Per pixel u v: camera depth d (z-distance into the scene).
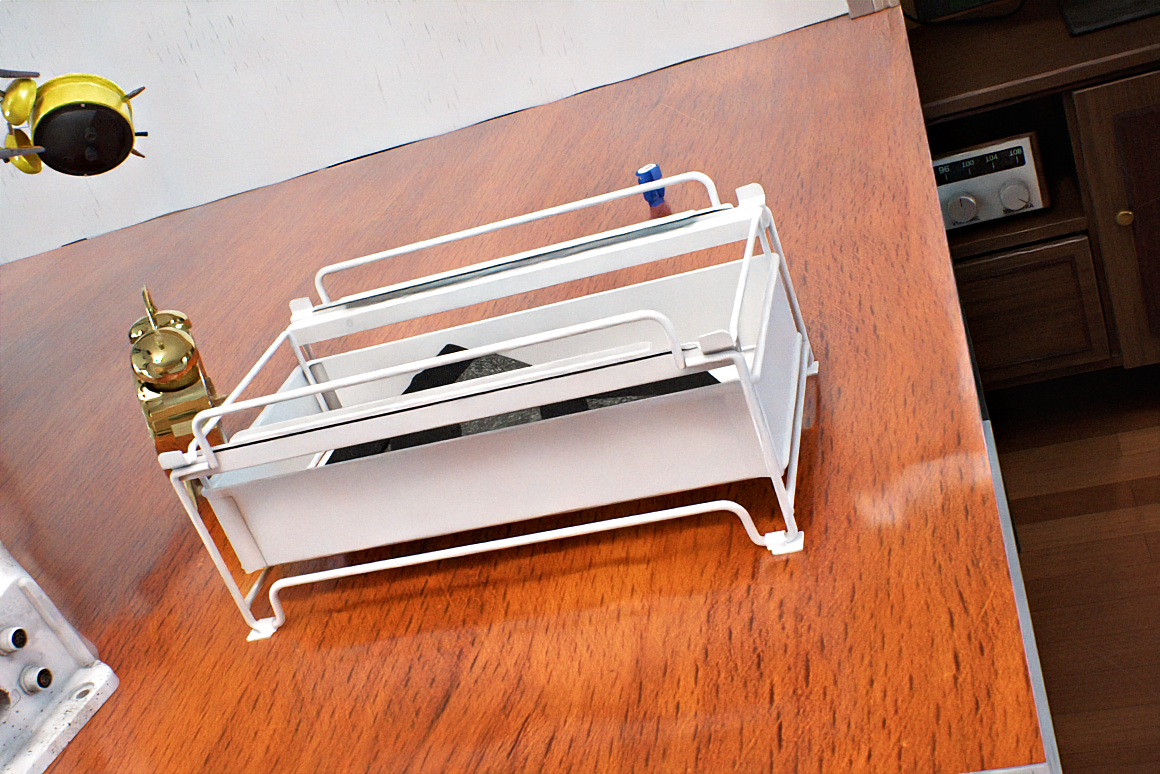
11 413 1.402
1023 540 1.998
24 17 1.873
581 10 1.752
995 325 2.019
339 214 1.663
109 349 1.486
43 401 1.402
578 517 0.842
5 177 1.991
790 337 0.849
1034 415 2.276
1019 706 0.582
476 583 0.814
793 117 1.403
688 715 0.647
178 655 0.856
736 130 1.429
